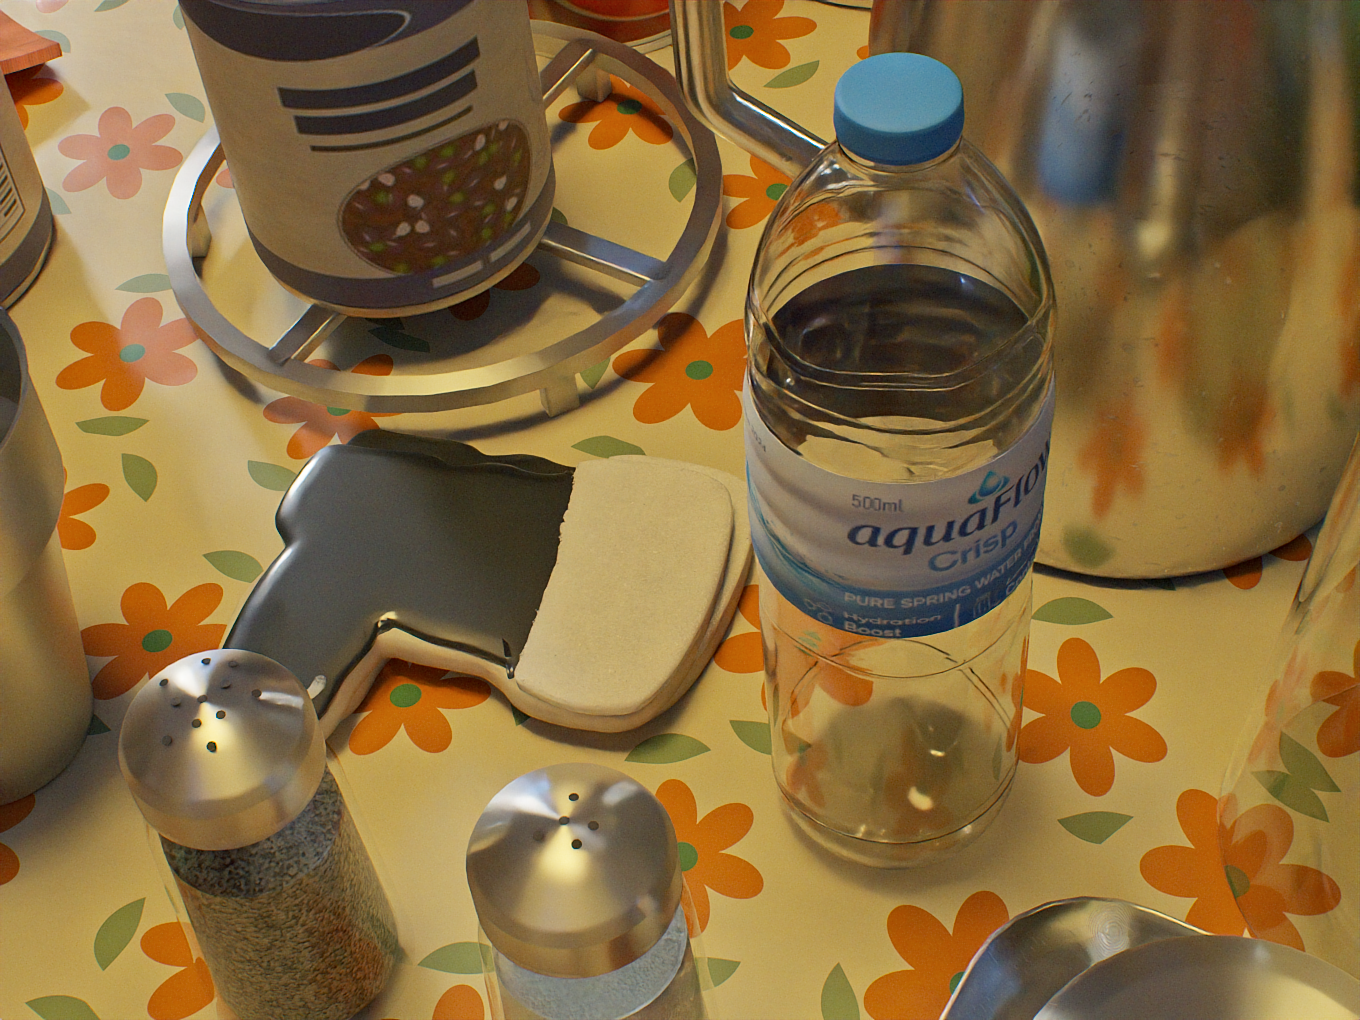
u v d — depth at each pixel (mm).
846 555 350
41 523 406
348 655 456
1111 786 437
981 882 425
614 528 471
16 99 617
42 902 440
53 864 446
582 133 585
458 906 432
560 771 350
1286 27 368
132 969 428
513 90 494
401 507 481
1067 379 427
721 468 502
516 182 509
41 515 406
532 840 338
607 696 442
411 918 431
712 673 464
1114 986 333
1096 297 408
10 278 553
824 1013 410
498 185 504
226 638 463
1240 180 385
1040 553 469
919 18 402
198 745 356
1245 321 409
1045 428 344
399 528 477
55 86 619
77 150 599
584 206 566
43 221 564
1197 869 423
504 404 521
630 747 454
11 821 454
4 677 423
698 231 529
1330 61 374
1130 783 437
